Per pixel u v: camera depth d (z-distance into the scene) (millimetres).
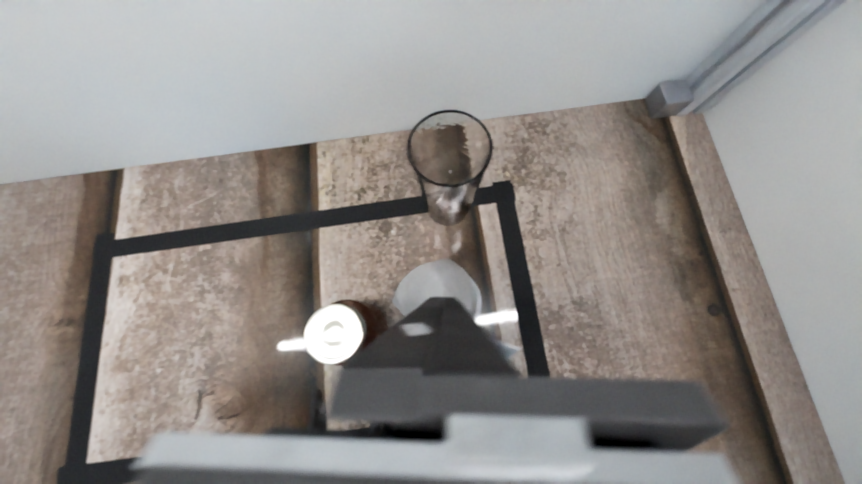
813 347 355
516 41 334
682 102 424
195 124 395
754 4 327
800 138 341
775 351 377
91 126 375
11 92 315
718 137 435
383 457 51
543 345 387
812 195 337
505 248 418
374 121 436
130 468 371
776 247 380
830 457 349
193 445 53
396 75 359
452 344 78
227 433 376
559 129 458
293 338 400
